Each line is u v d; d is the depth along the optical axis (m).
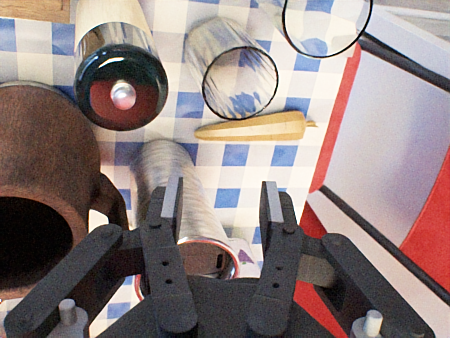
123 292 0.621
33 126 0.366
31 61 0.441
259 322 0.141
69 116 0.401
